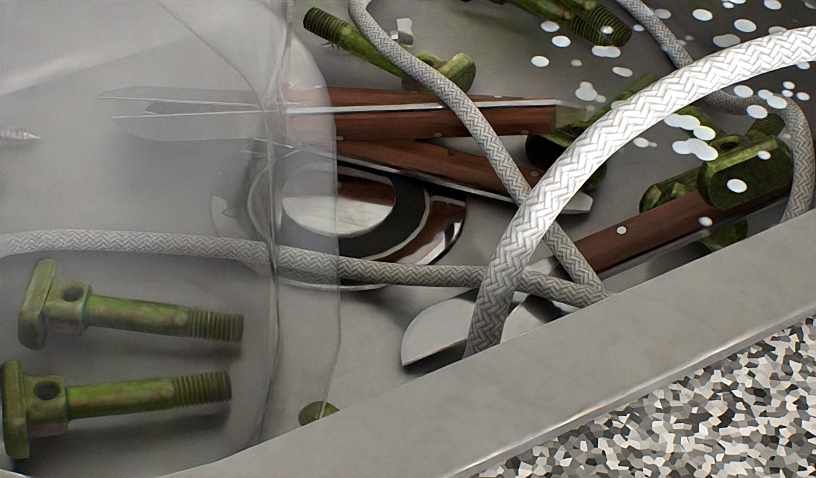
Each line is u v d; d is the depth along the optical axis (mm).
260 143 553
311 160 548
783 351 258
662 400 248
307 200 528
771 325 258
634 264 478
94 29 585
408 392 243
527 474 236
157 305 472
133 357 475
